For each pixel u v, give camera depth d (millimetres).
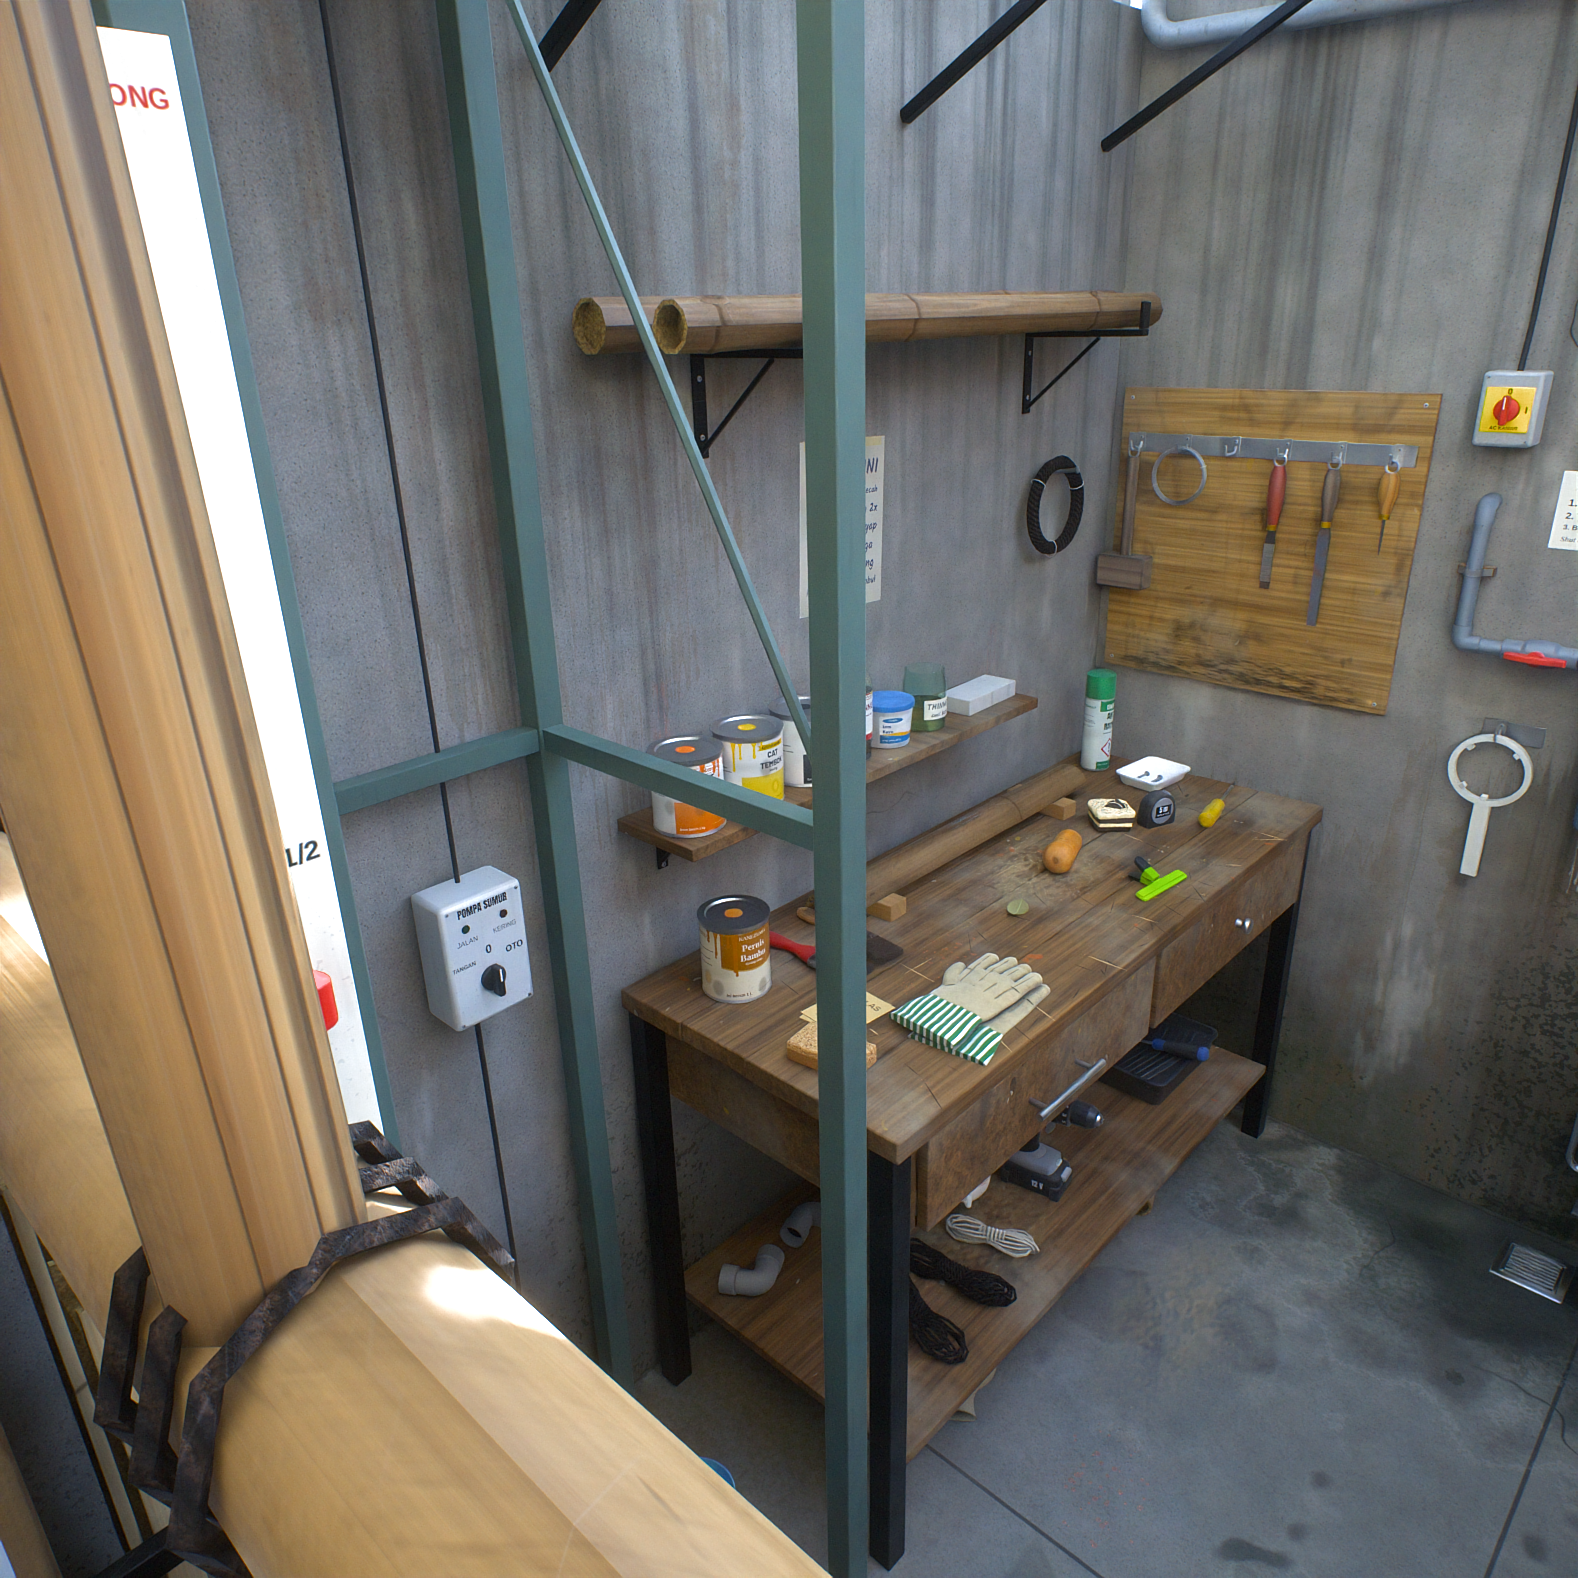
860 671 1127
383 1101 845
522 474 1395
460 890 1484
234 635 165
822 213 963
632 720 1710
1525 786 2122
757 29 1571
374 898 1469
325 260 1237
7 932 303
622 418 1566
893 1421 1655
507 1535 147
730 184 1602
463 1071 1640
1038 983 1742
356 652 1371
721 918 1737
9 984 282
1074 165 2169
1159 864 2146
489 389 1360
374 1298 183
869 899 1963
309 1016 178
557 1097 1786
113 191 134
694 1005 1750
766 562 1833
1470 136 1922
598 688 1649
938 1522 1841
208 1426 173
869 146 1775
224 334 636
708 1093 1799
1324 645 2312
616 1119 1894
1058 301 1888
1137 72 2244
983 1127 1609
